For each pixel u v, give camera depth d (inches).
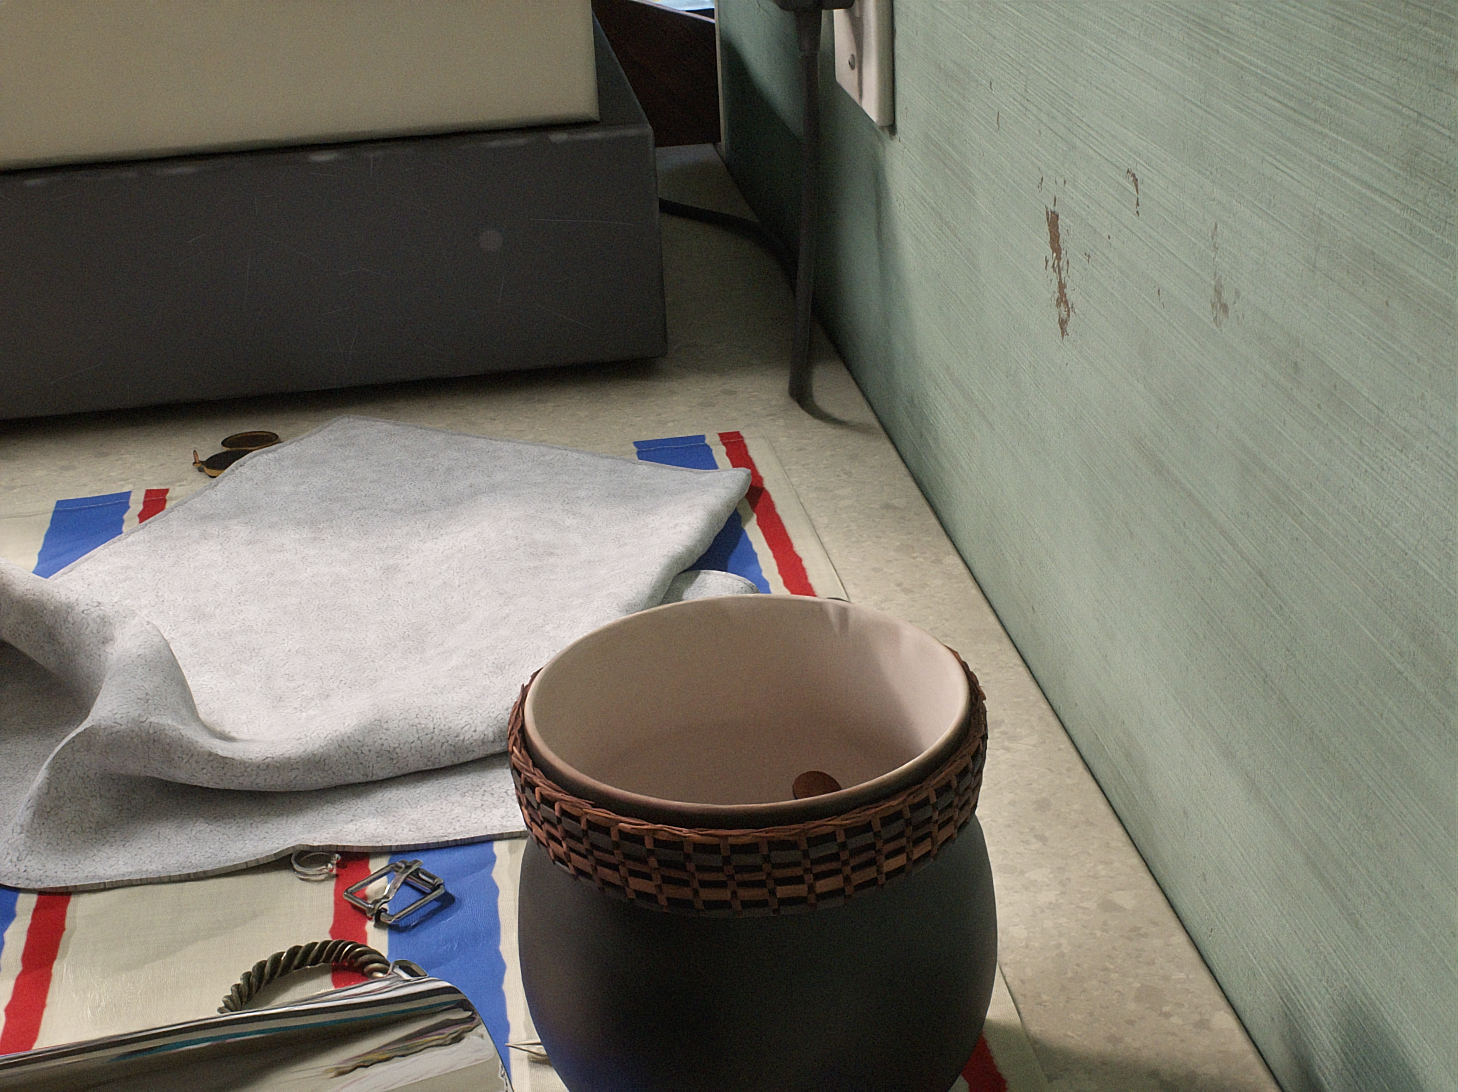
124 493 30.65
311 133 32.16
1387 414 14.23
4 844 21.44
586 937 15.70
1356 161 14.29
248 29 31.39
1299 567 16.08
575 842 15.28
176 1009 19.28
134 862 21.41
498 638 24.18
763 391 33.29
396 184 32.20
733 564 27.41
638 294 33.49
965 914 16.01
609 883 15.39
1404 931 14.87
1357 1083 16.04
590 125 32.81
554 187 32.58
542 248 32.95
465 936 20.11
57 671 24.40
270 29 31.44
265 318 32.78
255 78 31.70
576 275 33.22
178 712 22.29
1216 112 16.78
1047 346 22.40
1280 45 15.36
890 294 30.32
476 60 32.06
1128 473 20.07
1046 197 21.83
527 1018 18.87
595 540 27.78
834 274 34.67
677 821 14.86
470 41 31.93
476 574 26.80
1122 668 20.95
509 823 21.73
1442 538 13.61
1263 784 17.36
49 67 31.21
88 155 31.84
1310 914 16.63
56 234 31.78
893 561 27.32
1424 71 13.16
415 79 32.05
